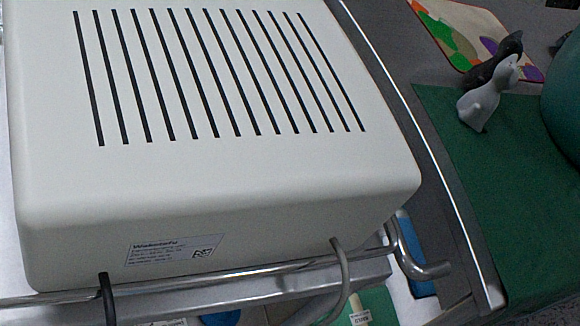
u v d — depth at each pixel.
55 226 0.306
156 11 0.393
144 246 0.349
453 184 0.435
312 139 0.338
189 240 0.352
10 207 0.465
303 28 0.399
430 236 0.469
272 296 0.436
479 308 0.386
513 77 0.392
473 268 0.396
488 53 0.565
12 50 0.366
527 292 0.374
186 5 0.400
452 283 0.433
